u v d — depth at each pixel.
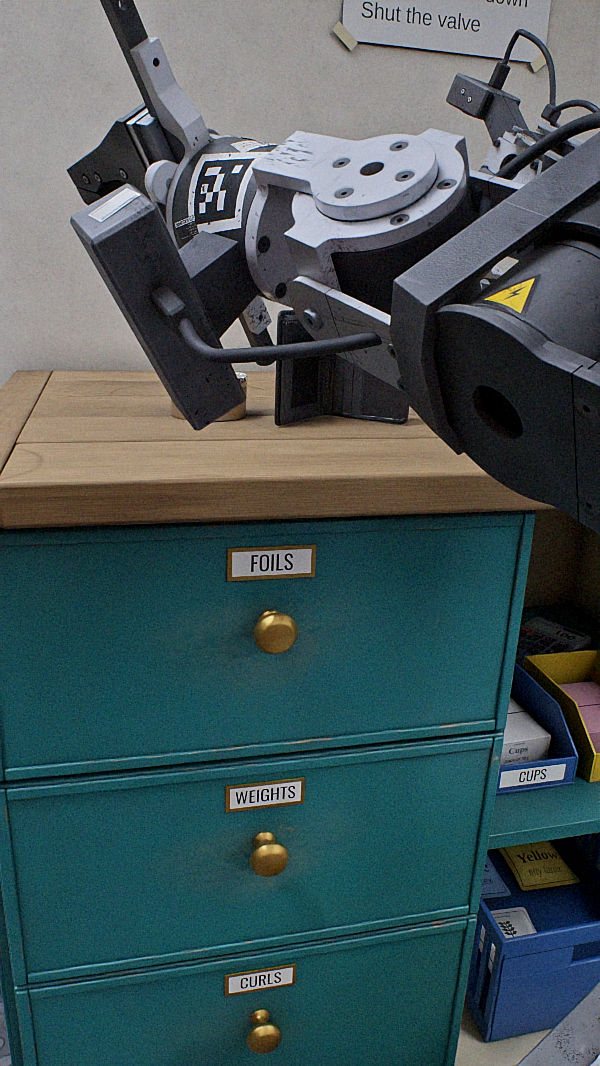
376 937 0.745
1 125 0.955
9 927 0.644
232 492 0.547
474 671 0.675
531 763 0.843
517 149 0.573
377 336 0.232
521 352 0.181
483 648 0.669
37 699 0.589
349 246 0.234
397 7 1.011
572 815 0.817
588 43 1.086
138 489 0.531
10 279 1.013
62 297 1.035
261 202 0.269
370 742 0.669
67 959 0.673
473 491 0.591
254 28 0.985
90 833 0.637
